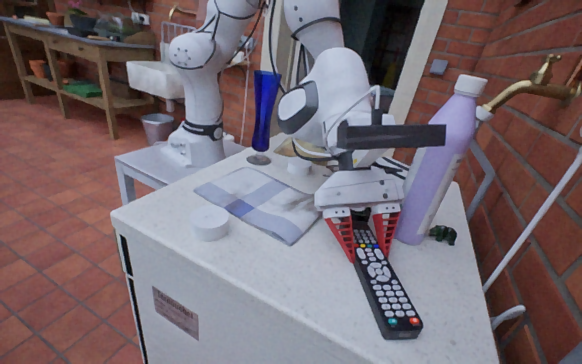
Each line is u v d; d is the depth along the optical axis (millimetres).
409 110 1799
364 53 3951
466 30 1517
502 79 932
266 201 479
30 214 1492
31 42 2979
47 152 2103
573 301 313
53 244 1338
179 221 403
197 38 660
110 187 1836
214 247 368
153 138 2448
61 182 1796
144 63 2394
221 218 387
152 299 446
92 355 946
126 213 399
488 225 609
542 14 765
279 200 487
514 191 545
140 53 2455
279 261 364
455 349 292
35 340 958
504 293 451
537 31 754
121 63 2840
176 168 819
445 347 293
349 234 382
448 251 446
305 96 434
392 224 388
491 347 302
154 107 2766
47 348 942
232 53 783
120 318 1074
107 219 1556
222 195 472
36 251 1287
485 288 417
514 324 397
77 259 1284
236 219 429
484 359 288
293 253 382
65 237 1391
